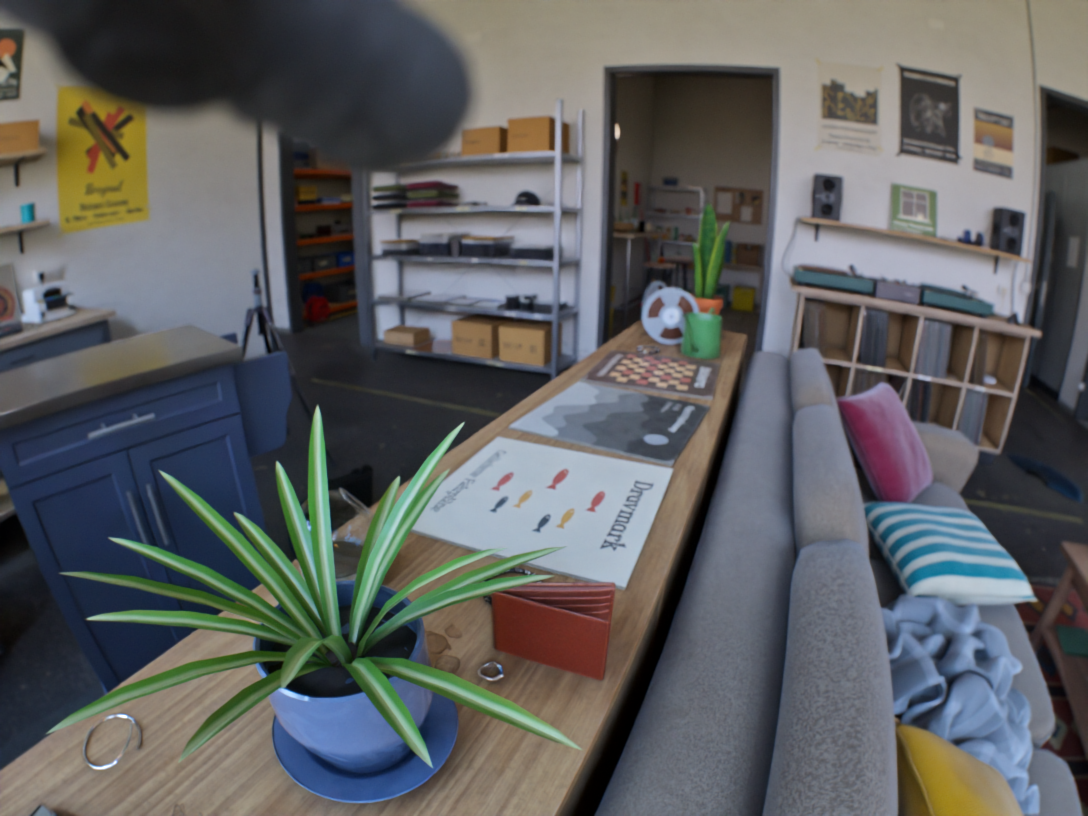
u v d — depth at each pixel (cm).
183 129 257.5
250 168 312.5
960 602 89.0
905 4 216.8
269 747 35.7
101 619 26.8
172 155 256.3
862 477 154.3
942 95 229.4
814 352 146.2
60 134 186.9
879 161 264.5
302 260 565.1
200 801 29.3
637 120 612.4
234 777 32.2
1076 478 222.8
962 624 76.5
